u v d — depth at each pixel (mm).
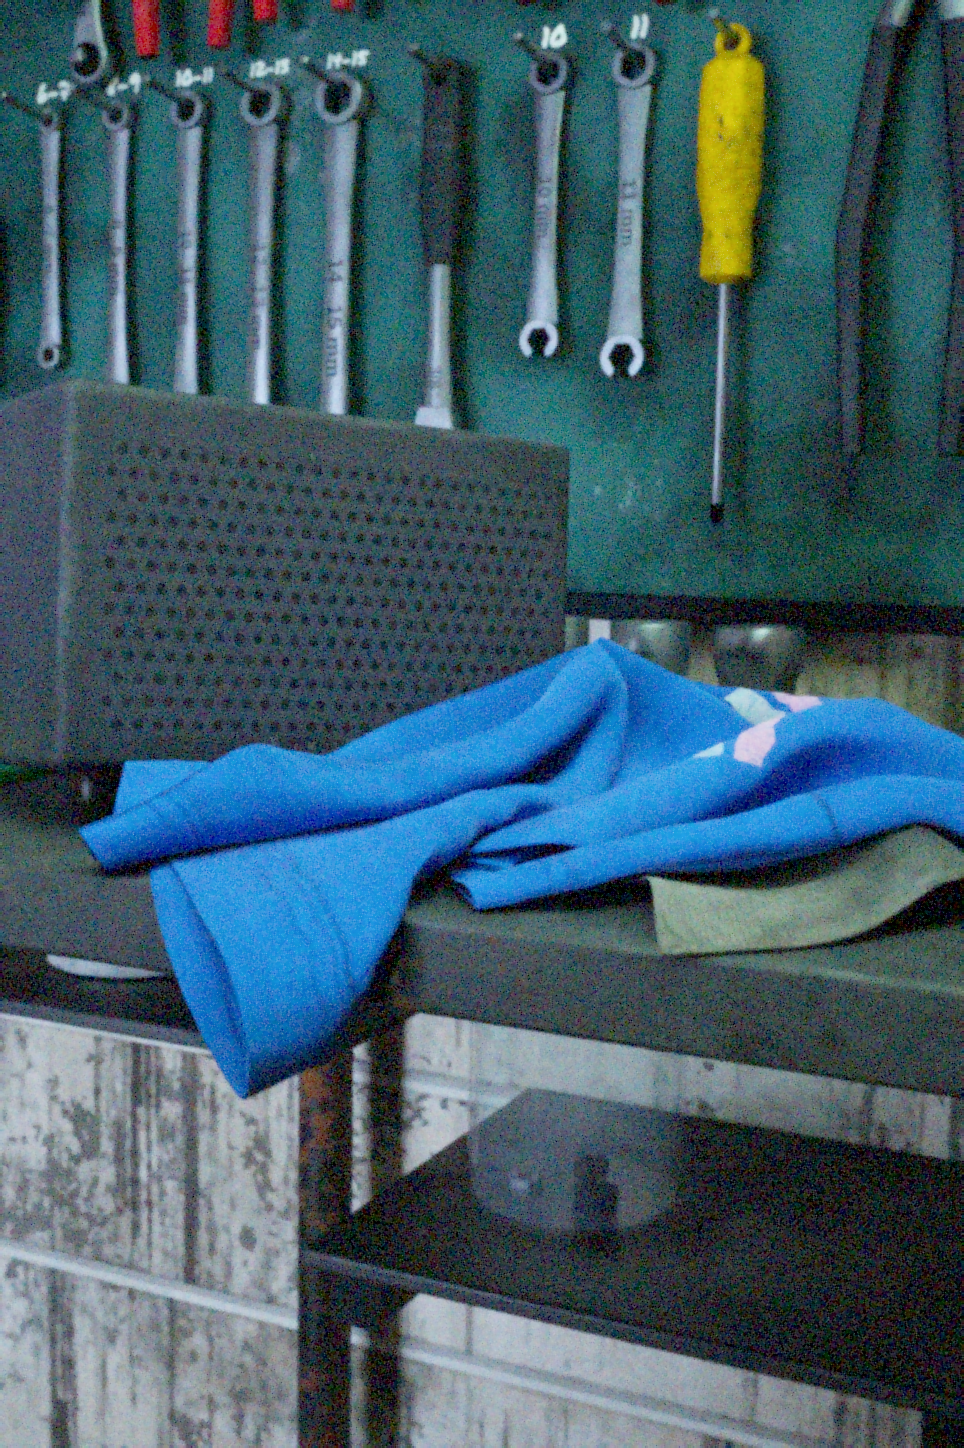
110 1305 970
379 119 801
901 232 704
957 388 679
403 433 514
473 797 422
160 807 407
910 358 708
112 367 870
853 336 695
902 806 403
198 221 843
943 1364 571
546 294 764
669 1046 351
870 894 379
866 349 697
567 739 484
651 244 751
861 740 453
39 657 466
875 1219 688
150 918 405
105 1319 973
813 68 713
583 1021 359
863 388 697
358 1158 888
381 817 441
